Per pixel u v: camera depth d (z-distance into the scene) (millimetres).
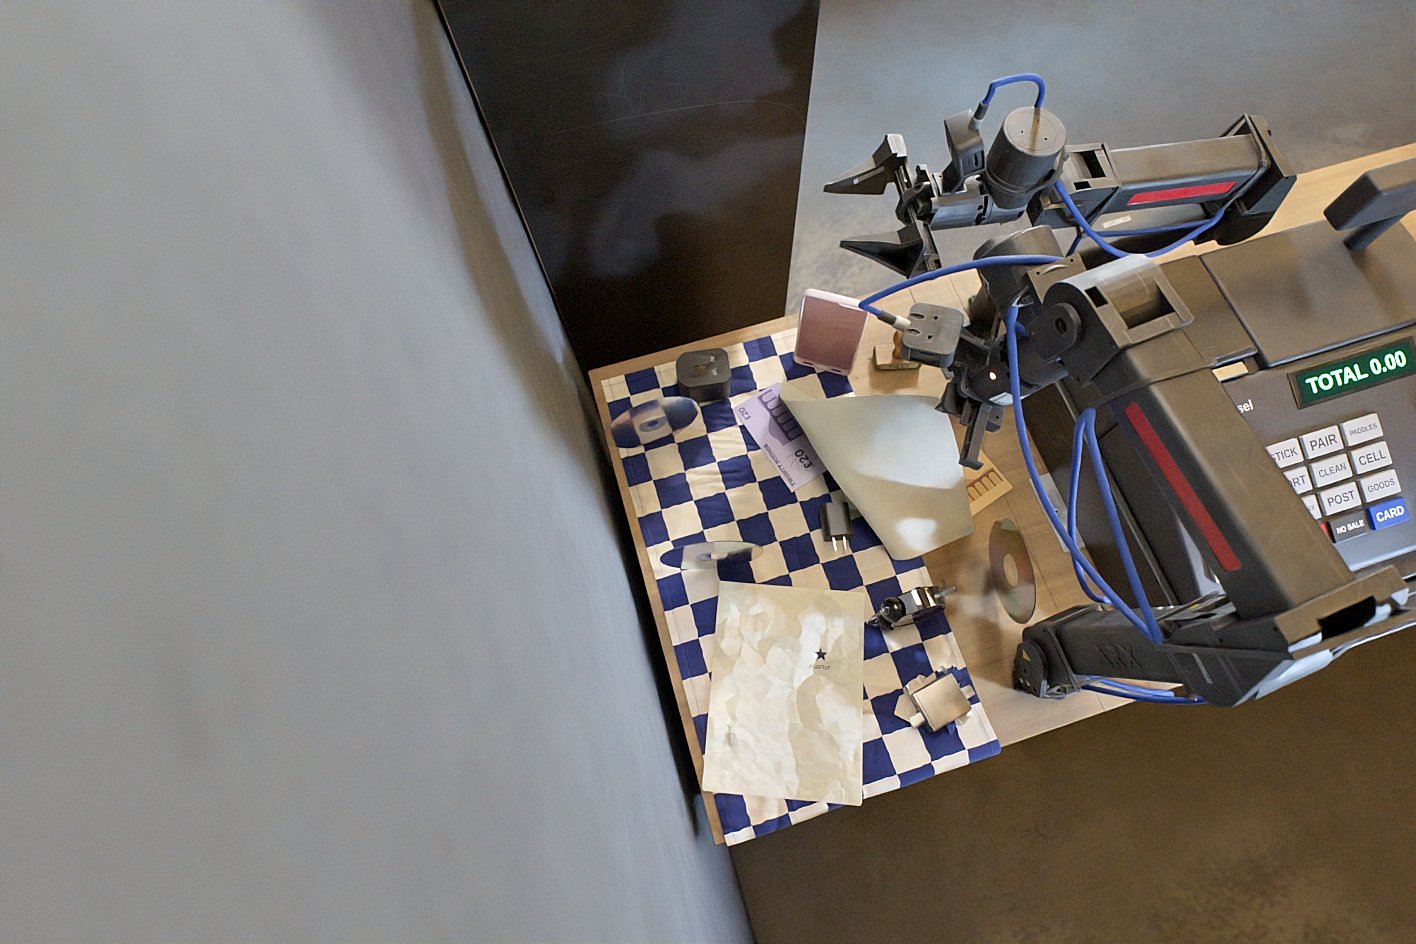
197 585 107
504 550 306
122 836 83
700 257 1026
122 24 131
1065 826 1632
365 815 136
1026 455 587
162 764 91
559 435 627
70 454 91
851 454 857
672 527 927
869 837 1629
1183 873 1597
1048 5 2523
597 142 794
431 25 563
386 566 178
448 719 190
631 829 419
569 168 814
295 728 122
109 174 115
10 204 93
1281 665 443
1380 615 442
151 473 105
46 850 73
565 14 656
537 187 825
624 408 986
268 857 106
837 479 884
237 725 107
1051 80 2403
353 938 121
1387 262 812
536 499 420
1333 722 1702
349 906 122
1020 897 1585
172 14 150
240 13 187
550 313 913
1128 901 1580
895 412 806
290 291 169
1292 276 807
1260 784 1657
